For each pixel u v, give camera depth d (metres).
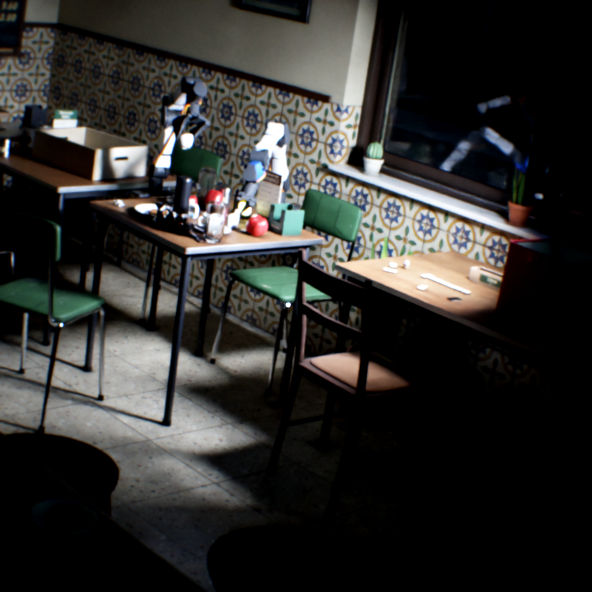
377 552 4.060
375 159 5.494
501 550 4.187
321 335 5.814
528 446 4.970
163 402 5.044
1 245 4.520
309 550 2.448
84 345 5.541
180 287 4.653
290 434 4.920
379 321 5.306
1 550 1.645
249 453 4.687
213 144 6.267
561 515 4.521
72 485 2.579
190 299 6.426
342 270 4.626
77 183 5.321
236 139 6.132
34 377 5.085
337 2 5.528
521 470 4.886
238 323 6.164
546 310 4.066
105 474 2.664
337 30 5.546
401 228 5.379
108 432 4.674
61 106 7.292
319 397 5.355
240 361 5.645
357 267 4.644
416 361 5.387
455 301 4.394
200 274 6.442
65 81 7.238
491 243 5.020
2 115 6.538
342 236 5.392
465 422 5.210
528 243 4.243
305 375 4.384
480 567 4.047
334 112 5.612
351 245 5.386
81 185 5.295
